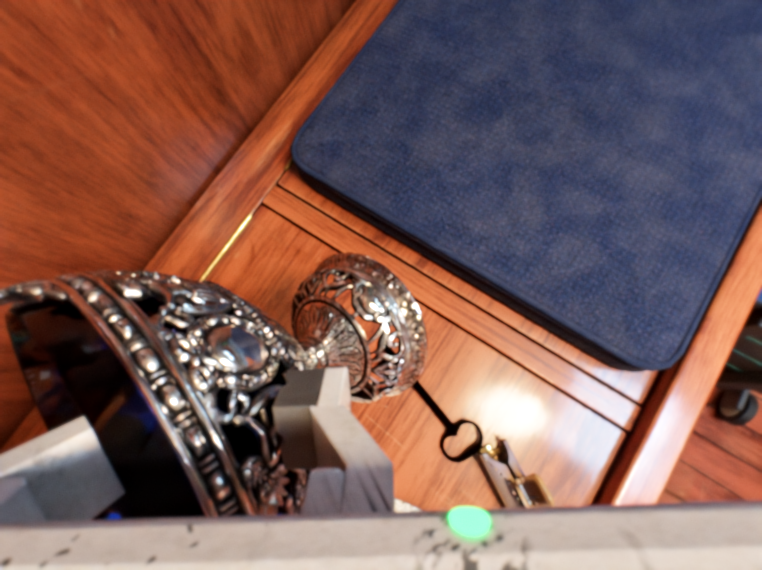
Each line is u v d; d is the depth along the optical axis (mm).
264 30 405
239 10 366
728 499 820
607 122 378
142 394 73
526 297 353
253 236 436
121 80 308
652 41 395
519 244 362
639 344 337
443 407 380
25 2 235
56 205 318
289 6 417
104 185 345
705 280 346
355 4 501
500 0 422
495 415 375
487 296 402
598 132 377
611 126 377
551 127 382
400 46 422
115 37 288
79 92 287
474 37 413
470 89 398
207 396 79
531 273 357
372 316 158
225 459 76
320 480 58
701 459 841
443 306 403
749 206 359
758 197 360
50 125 282
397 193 384
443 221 374
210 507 72
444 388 384
